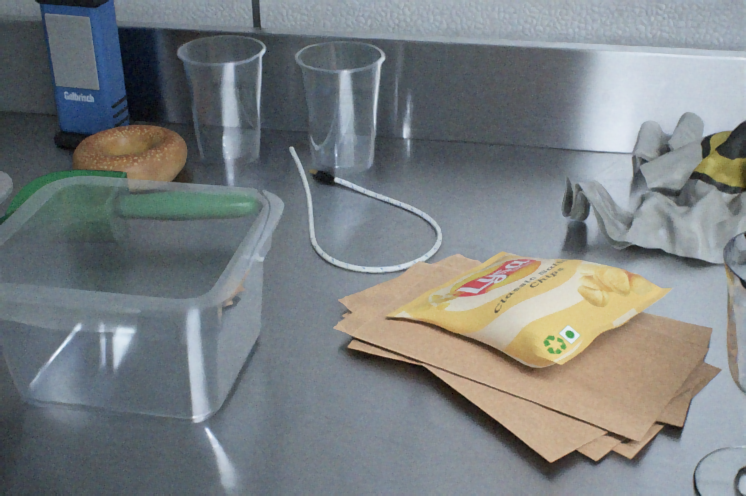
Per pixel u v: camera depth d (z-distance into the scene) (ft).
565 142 3.464
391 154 3.467
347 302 2.660
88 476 2.162
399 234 3.008
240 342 2.562
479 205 3.152
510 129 3.480
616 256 2.885
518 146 3.506
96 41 3.350
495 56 3.376
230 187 3.279
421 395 2.374
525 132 3.474
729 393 2.364
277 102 3.596
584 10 3.361
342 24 3.535
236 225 3.068
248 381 2.428
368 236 3.000
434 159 3.430
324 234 3.014
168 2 3.618
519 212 3.110
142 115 3.718
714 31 3.313
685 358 2.420
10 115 3.798
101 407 2.354
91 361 2.504
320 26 3.553
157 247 2.964
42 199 3.072
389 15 3.490
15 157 3.491
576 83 3.366
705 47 3.341
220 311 2.680
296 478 2.147
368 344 2.512
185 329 2.613
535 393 2.307
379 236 3.000
